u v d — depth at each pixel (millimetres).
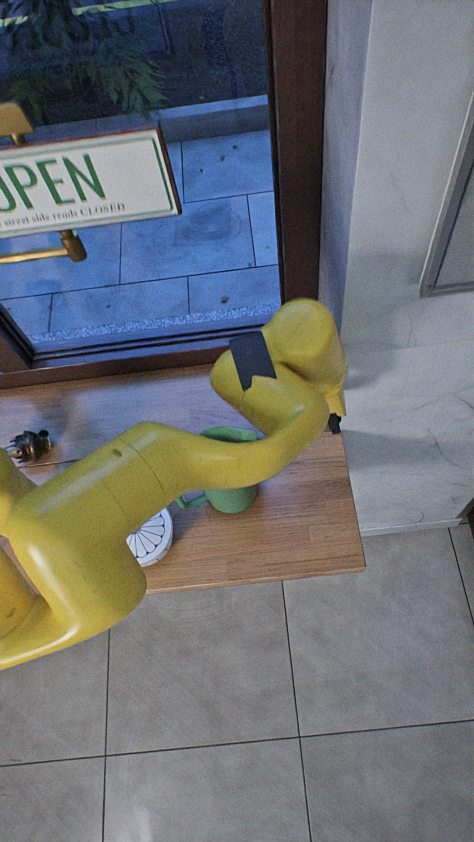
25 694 1656
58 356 1118
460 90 467
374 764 1496
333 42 565
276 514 984
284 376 577
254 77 2832
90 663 1679
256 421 583
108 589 468
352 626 1661
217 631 1689
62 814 1508
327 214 755
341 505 981
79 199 595
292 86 641
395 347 815
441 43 431
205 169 2667
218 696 1606
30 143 534
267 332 590
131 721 1597
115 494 470
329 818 1450
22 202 592
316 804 1467
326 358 597
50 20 2306
